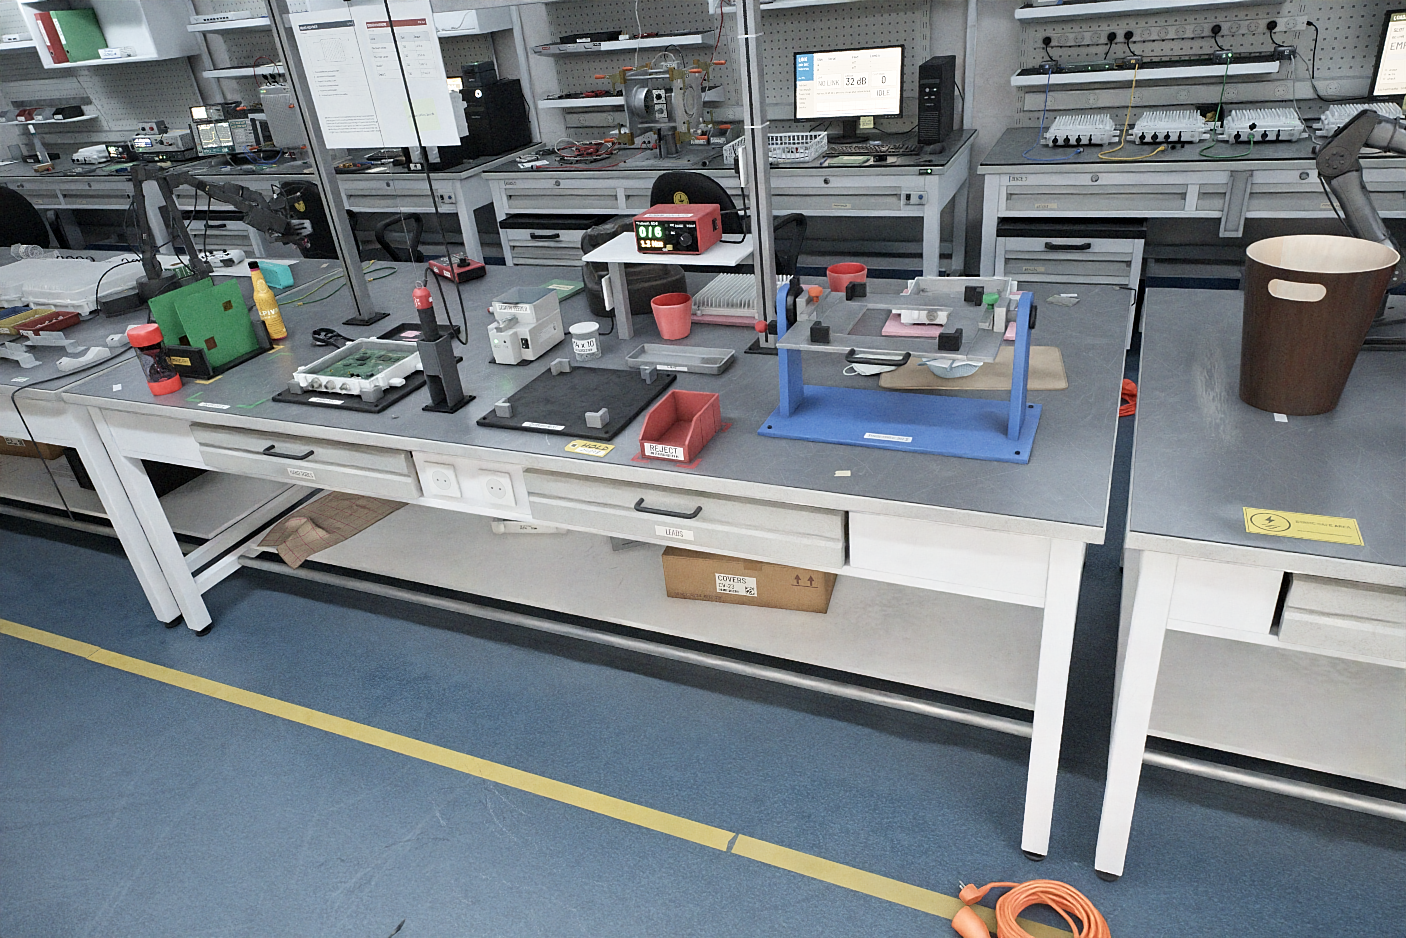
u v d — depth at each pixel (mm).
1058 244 3767
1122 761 1711
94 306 3165
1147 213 3696
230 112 5817
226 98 6458
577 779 2241
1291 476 1551
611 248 2277
